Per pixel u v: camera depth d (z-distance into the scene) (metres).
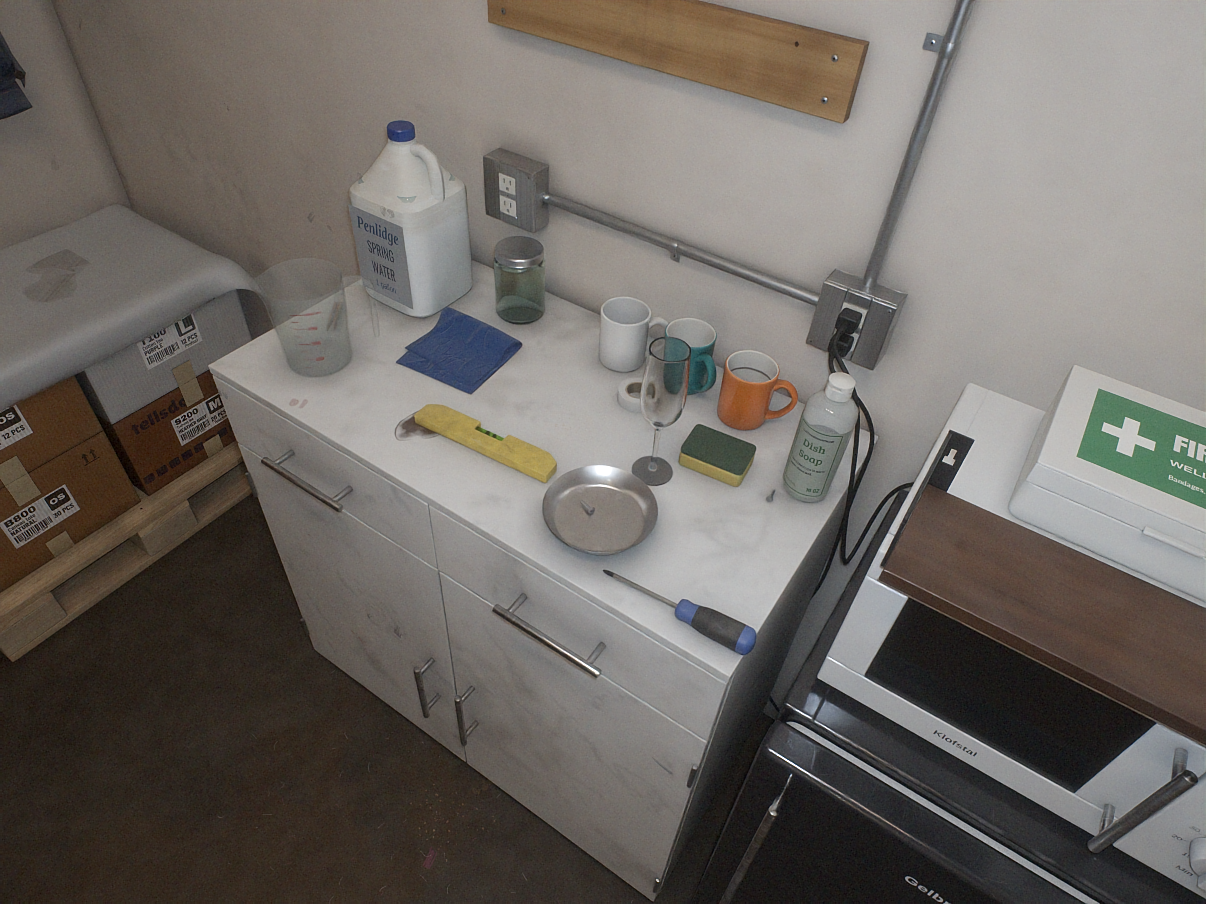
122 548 2.031
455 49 1.245
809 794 0.875
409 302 1.310
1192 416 0.805
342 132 1.510
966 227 0.959
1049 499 0.759
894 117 0.934
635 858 1.382
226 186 1.853
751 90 0.994
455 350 1.273
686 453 1.098
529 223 1.306
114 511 1.934
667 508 1.060
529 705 1.261
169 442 1.984
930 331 1.061
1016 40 0.824
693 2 0.977
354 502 1.198
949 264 0.996
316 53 1.428
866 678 0.878
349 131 1.497
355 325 1.316
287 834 1.578
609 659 1.020
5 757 1.655
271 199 1.777
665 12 1.000
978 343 1.033
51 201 2.012
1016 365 1.021
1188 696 0.642
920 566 0.724
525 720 1.307
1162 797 0.676
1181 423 0.796
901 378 1.127
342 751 1.705
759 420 1.171
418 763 1.695
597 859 1.502
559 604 1.013
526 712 1.285
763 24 0.940
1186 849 0.751
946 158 0.928
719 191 1.122
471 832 1.600
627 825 1.315
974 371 1.058
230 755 1.685
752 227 1.125
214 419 2.070
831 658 0.892
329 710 1.770
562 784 1.379
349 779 1.663
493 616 1.147
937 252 0.996
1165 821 0.746
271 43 1.481
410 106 1.370
